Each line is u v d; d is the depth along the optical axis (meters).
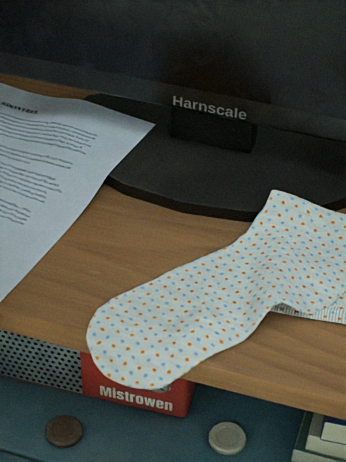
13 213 0.724
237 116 0.741
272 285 0.651
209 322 0.637
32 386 0.878
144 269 0.684
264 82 0.712
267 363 0.621
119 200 0.740
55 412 0.856
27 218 0.720
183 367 0.619
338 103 0.704
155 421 0.853
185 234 0.713
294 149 0.778
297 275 0.669
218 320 0.641
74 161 0.759
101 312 0.647
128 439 0.837
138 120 0.801
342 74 0.687
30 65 0.771
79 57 0.749
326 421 0.774
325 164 0.764
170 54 0.722
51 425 0.837
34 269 0.680
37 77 0.777
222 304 0.656
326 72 0.690
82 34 0.734
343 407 0.604
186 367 0.619
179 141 0.781
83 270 0.681
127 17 0.712
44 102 0.832
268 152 0.774
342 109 0.706
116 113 0.807
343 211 0.738
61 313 0.649
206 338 0.627
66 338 0.645
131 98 0.762
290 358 0.625
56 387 0.865
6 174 0.759
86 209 0.731
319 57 0.684
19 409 0.857
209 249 0.701
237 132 0.761
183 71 0.728
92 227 0.716
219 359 0.623
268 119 0.734
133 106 0.817
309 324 0.648
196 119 0.765
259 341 0.635
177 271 0.680
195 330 0.630
